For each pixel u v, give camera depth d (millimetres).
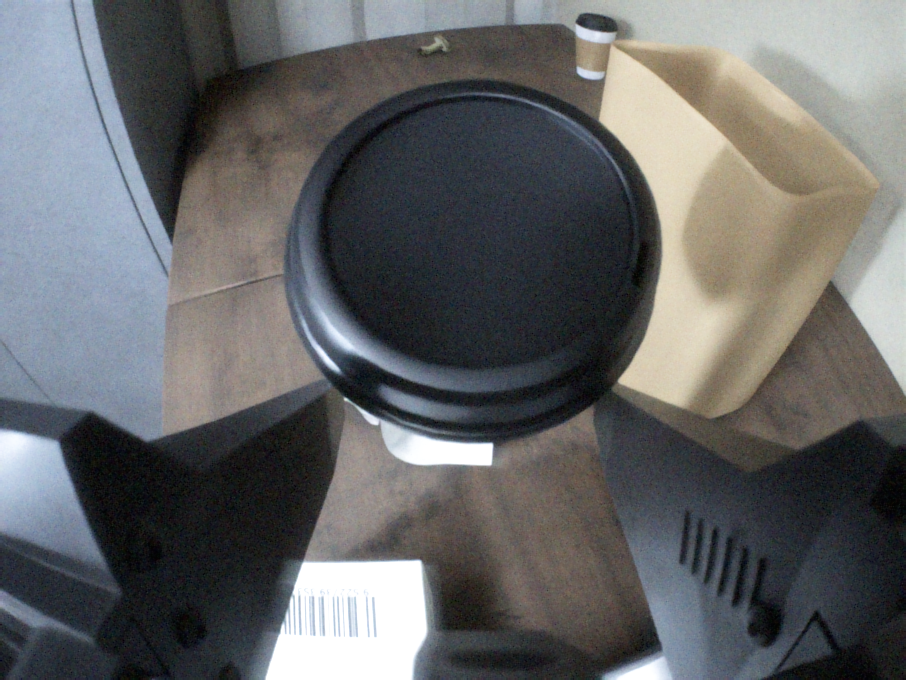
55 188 460
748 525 57
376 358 74
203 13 734
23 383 657
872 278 440
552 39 862
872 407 404
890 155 362
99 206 511
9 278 509
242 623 64
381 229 82
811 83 435
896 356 422
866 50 331
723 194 240
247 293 479
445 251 81
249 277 491
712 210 253
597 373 77
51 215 483
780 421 400
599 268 79
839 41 363
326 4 802
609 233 81
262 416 81
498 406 74
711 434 74
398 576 239
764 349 328
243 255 510
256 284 486
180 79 704
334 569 240
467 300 78
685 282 296
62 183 461
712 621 62
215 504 60
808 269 262
